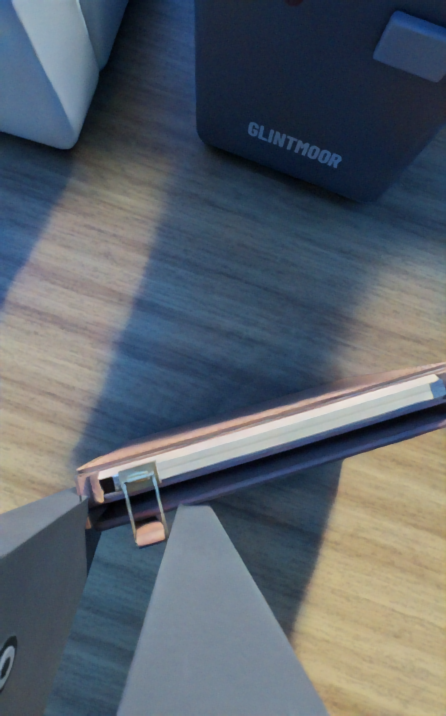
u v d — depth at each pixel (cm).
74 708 16.3
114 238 18.5
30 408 17.5
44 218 18.5
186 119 19.3
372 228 19.0
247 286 18.5
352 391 10.3
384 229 19.0
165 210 18.7
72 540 8.8
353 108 13.4
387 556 17.3
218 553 6.6
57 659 8.5
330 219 19.0
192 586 5.2
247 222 18.8
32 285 18.1
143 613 16.8
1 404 17.5
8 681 6.2
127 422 17.6
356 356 18.3
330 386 14.8
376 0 10.1
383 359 18.3
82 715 16.3
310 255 18.7
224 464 10.0
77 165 18.9
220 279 18.5
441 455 17.9
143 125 19.2
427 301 18.7
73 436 17.5
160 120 19.2
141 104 19.3
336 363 18.2
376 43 11.1
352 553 17.3
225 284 18.4
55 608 8.1
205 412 17.8
